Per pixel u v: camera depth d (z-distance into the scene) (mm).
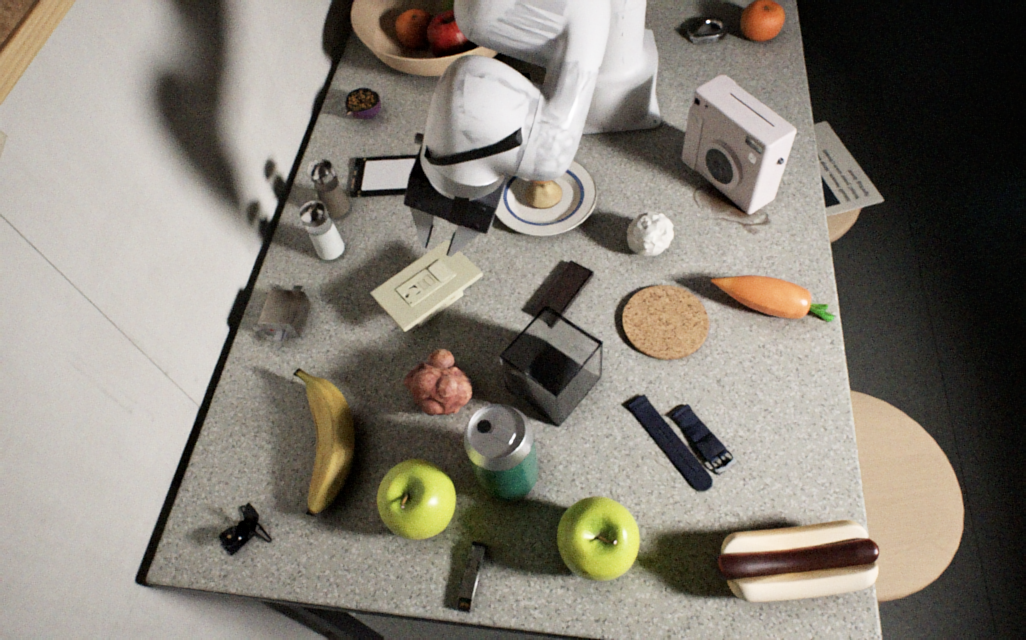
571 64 555
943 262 1720
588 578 657
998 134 1920
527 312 864
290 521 751
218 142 848
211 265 850
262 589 716
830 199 1267
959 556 1366
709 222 913
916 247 1750
